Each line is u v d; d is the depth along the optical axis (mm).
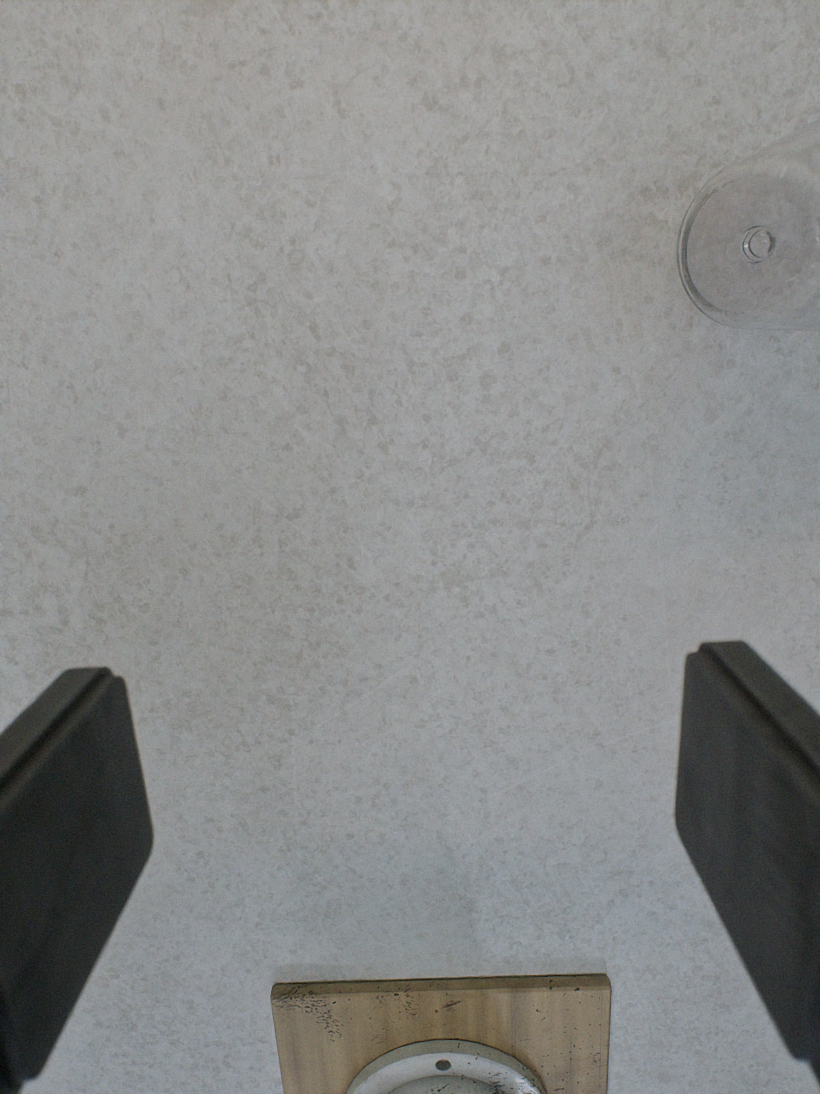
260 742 375
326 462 330
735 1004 424
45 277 308
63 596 352
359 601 351
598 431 324
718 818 90
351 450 328
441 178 294
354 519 338
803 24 277
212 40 281
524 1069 422
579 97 285
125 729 101
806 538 338
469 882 400
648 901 402
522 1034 419
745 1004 424
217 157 293
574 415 322
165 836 393
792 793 71
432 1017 416
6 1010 71
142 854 104
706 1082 443
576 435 325
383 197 297
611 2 275
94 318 313
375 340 314
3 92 287
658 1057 437
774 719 78
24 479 335
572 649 357
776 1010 76
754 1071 439
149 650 360
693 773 98
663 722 368
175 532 341
